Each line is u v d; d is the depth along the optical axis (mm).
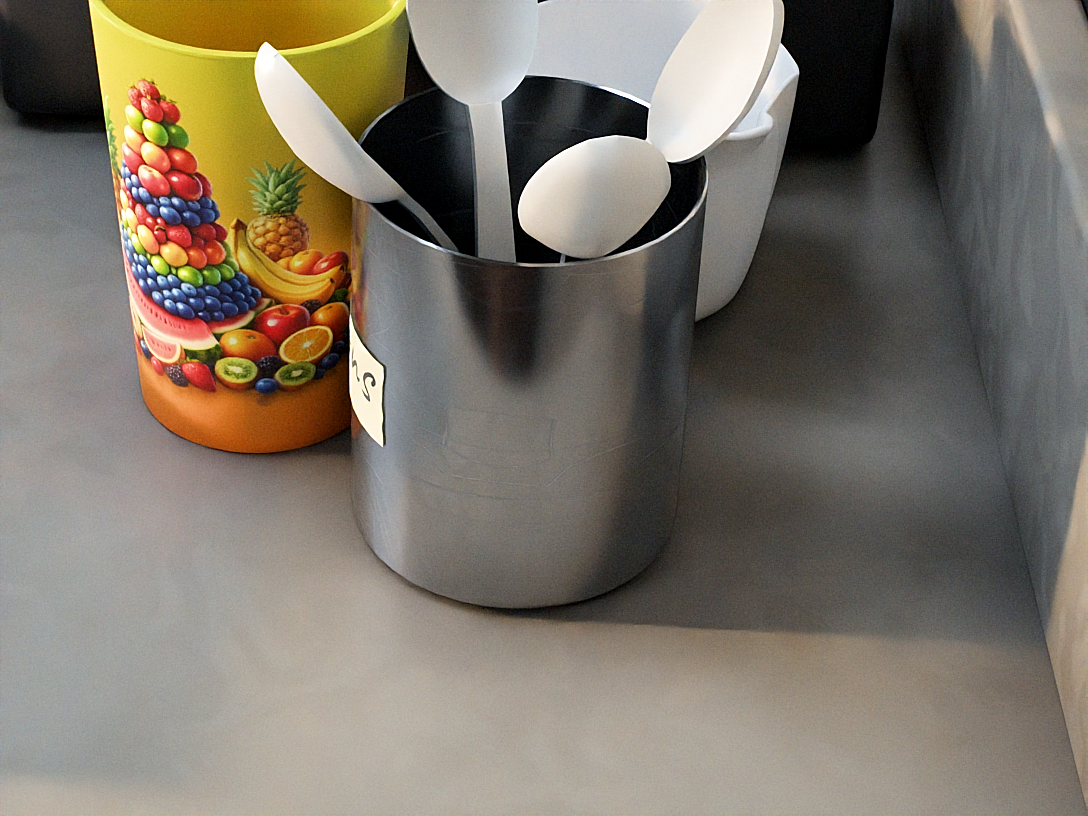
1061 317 613
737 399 696
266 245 625
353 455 632
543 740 585
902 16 868
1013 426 663
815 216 775
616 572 622
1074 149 623
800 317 730
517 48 625
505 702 594
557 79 630
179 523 642
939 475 673
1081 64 659
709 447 678
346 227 634
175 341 650
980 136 723
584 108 632
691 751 584
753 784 576
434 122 628
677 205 623
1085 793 573
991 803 575
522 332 571
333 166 560
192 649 604
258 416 659
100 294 723
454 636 612
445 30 623
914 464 676
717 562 639
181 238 627
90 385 688
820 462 675
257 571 628
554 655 608
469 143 637
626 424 596
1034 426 638
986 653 616
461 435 590
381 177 562
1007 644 619
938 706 600
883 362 714
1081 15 681
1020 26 677
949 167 769
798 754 585
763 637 617
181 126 606
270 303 636
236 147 607
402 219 636
